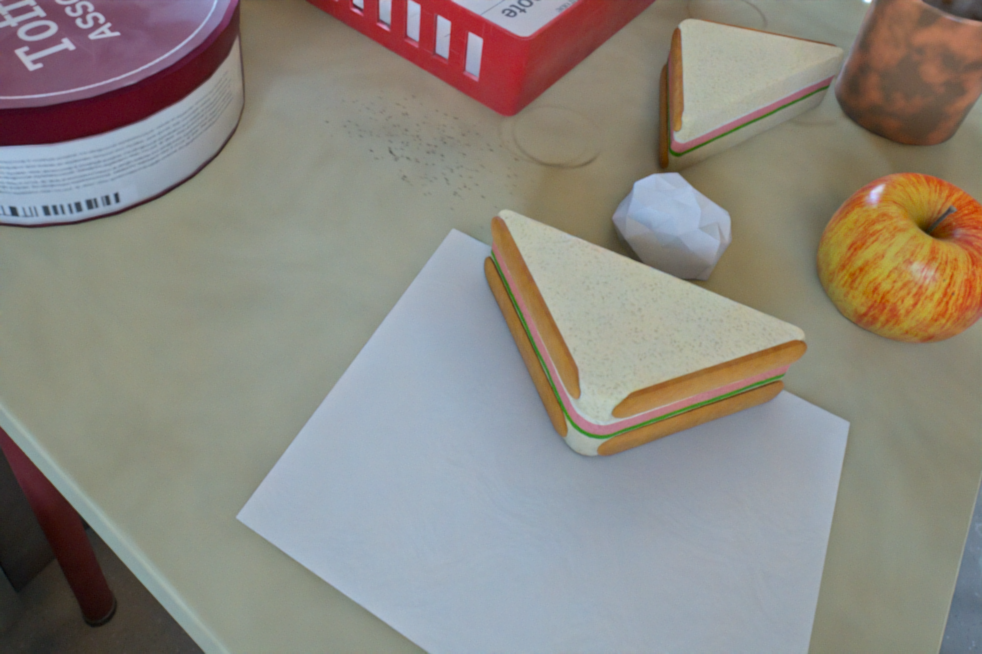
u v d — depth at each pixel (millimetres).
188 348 372
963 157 514
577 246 374
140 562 305
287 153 471
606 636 295
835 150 510
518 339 376
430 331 386
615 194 466
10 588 881
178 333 377
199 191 444
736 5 631
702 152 483
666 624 299
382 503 324
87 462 329
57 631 910
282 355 372
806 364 390
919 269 367
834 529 331
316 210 440
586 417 328
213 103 441
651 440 349
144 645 906
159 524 314
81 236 415
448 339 384
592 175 477
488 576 307
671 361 332
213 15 435
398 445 343
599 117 517
